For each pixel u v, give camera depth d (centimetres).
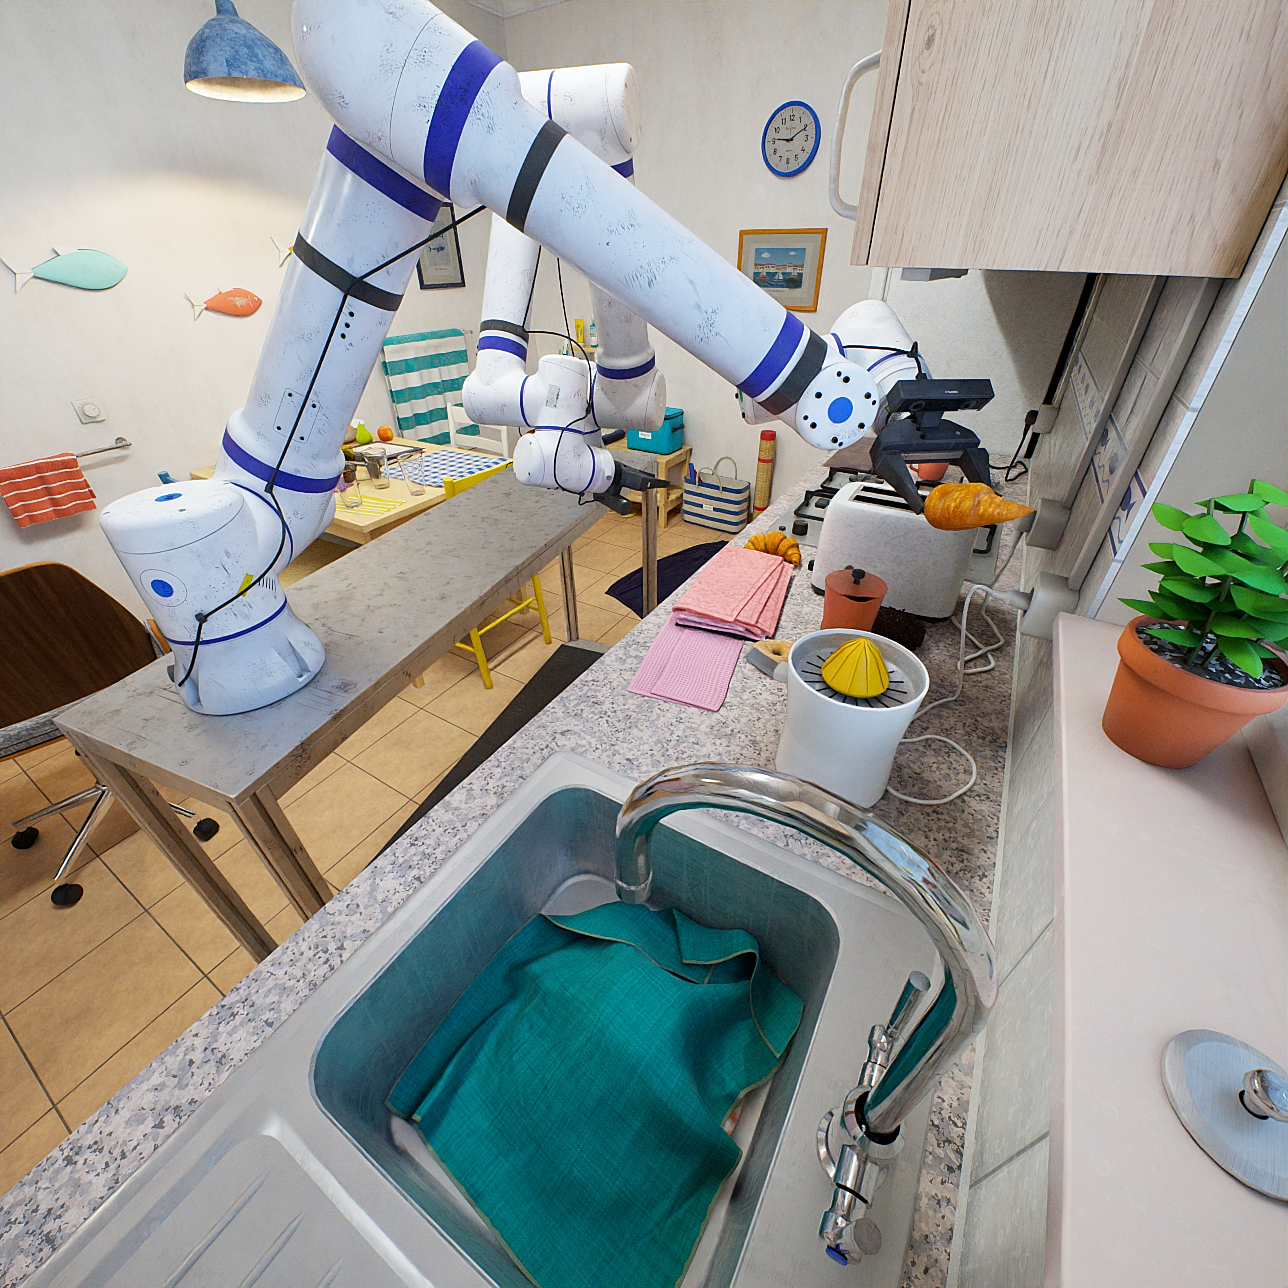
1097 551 63.5
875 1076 39.9
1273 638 34.7
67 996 131.7
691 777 27.4
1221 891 33.7
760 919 64.9
